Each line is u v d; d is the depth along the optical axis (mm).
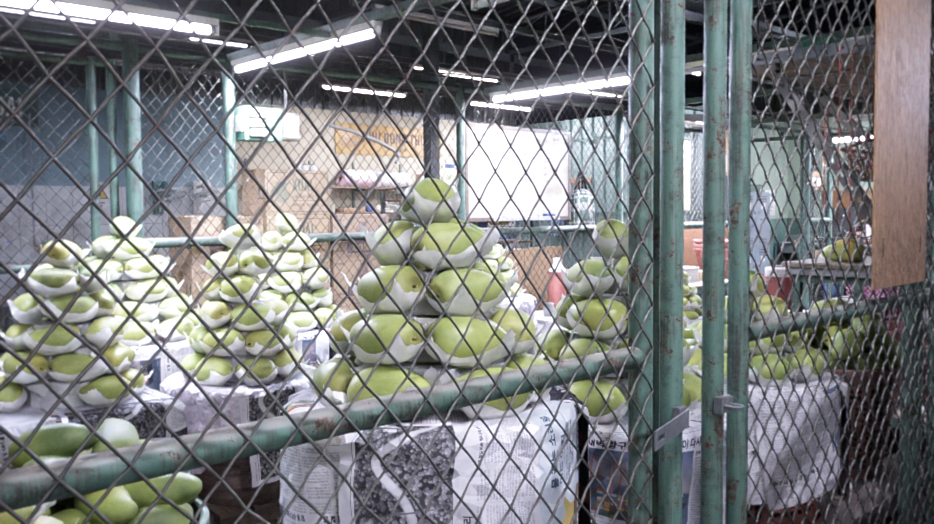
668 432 1389
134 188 4025
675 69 1452
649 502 1434
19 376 2480
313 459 1450
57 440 1728
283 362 2982
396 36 11285
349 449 1391
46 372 2527
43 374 2518
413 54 11544
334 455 1430
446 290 1503
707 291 1577
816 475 2238
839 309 1951
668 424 1388
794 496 2208
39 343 755
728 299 1654
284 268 3873
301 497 947
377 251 1571
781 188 12383
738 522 1661
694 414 1958
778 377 2263
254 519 2939
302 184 4778
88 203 777
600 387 1876
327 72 4762
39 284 2546
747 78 1613
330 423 983
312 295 3935
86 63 3935
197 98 9386
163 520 1712
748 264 1637
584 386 1887
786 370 1749
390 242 1559
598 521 1818
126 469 811
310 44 3770
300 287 4015
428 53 6955
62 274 2562
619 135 6655
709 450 1591
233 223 4392
